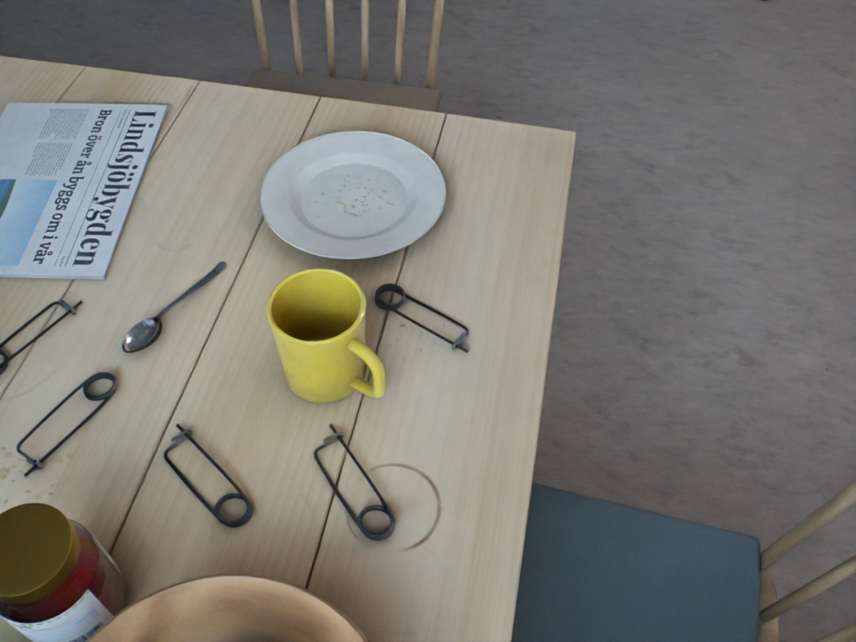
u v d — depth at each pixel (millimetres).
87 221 829
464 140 933
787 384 1621
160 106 953
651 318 1723
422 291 786
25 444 670
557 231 842
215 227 835
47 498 639
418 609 591
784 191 1991
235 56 2305
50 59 2284
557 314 1724
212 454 668
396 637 578
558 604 884
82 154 896
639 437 1536
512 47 2362
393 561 614
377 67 2283
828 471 1497
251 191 871
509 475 662
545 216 856
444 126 949
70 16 2430
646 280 1791
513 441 683
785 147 2101
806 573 1370
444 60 2312
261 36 1467
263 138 928
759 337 1696
